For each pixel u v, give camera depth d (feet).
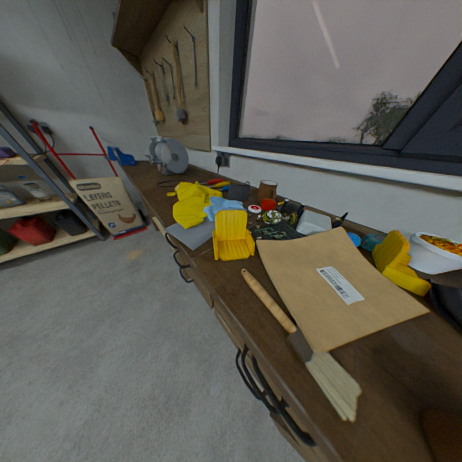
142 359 2.312
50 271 3.562
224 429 1.813
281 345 0.521
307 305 0.637
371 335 0.577
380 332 0.590
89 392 1.975
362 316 0.628
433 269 0.892
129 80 3.915
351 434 0.368
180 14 1.999
